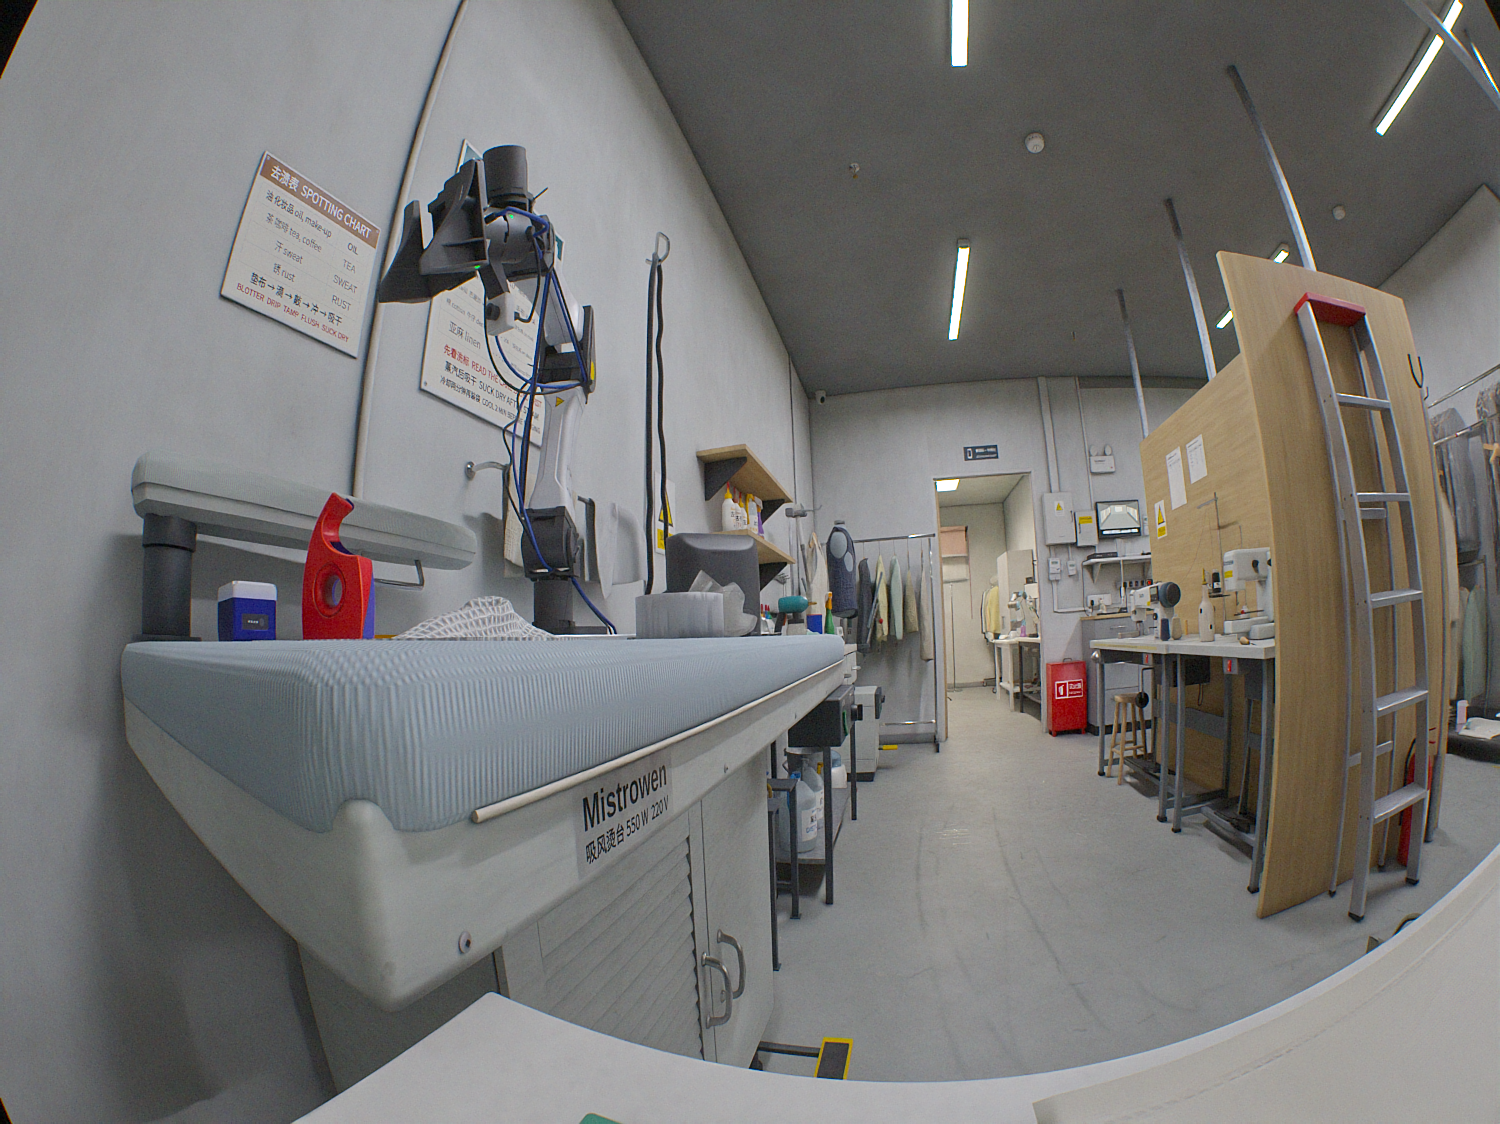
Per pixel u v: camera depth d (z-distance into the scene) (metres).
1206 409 2.247
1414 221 1.113
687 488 2.199
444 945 0.143
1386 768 0.937
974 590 9.232
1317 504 1.116
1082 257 2.972
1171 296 3.146
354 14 0.530
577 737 0.228
